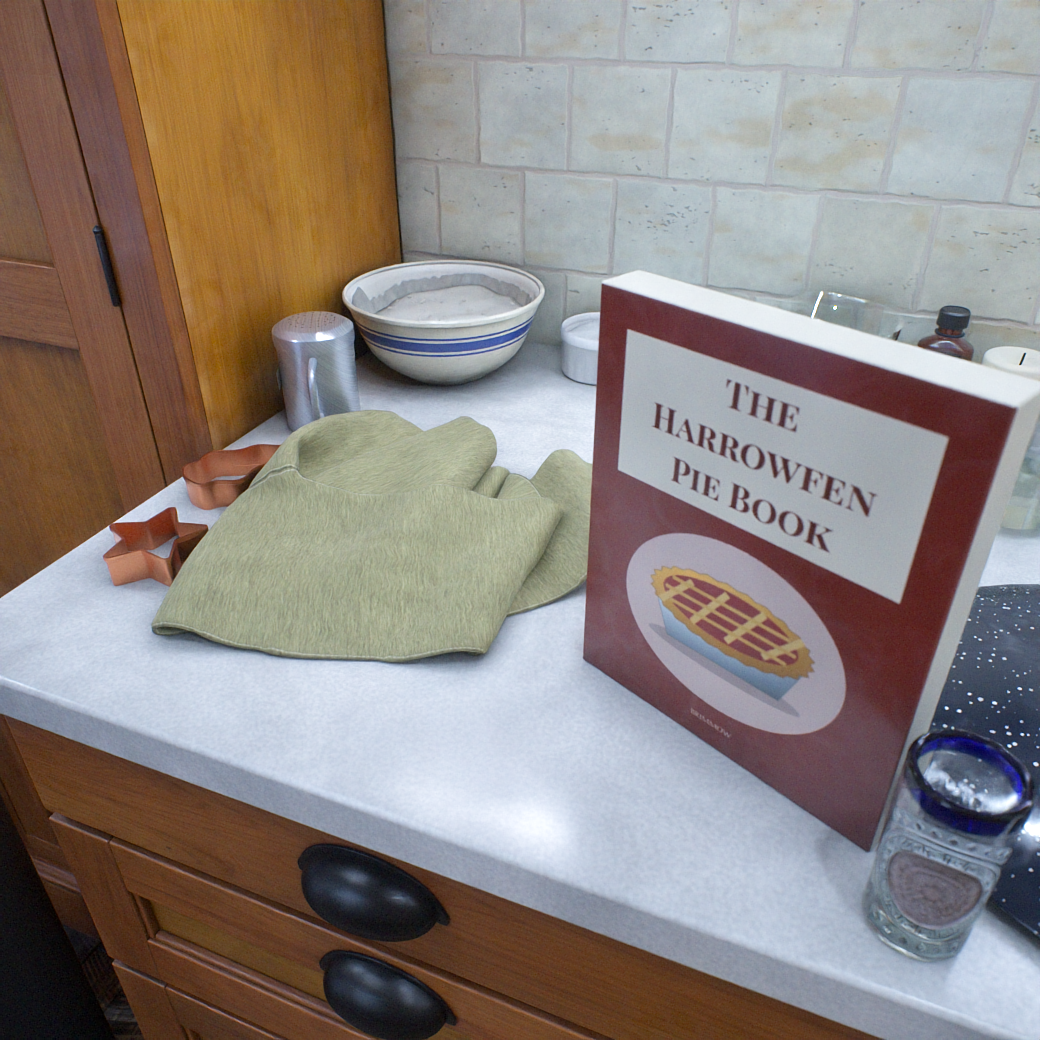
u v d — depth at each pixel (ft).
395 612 1.818
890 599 1.161
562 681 1.693
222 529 1.982
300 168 2.614
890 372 1.045
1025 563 2.033
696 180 2.744
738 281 2.850
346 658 1.741
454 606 1.786
